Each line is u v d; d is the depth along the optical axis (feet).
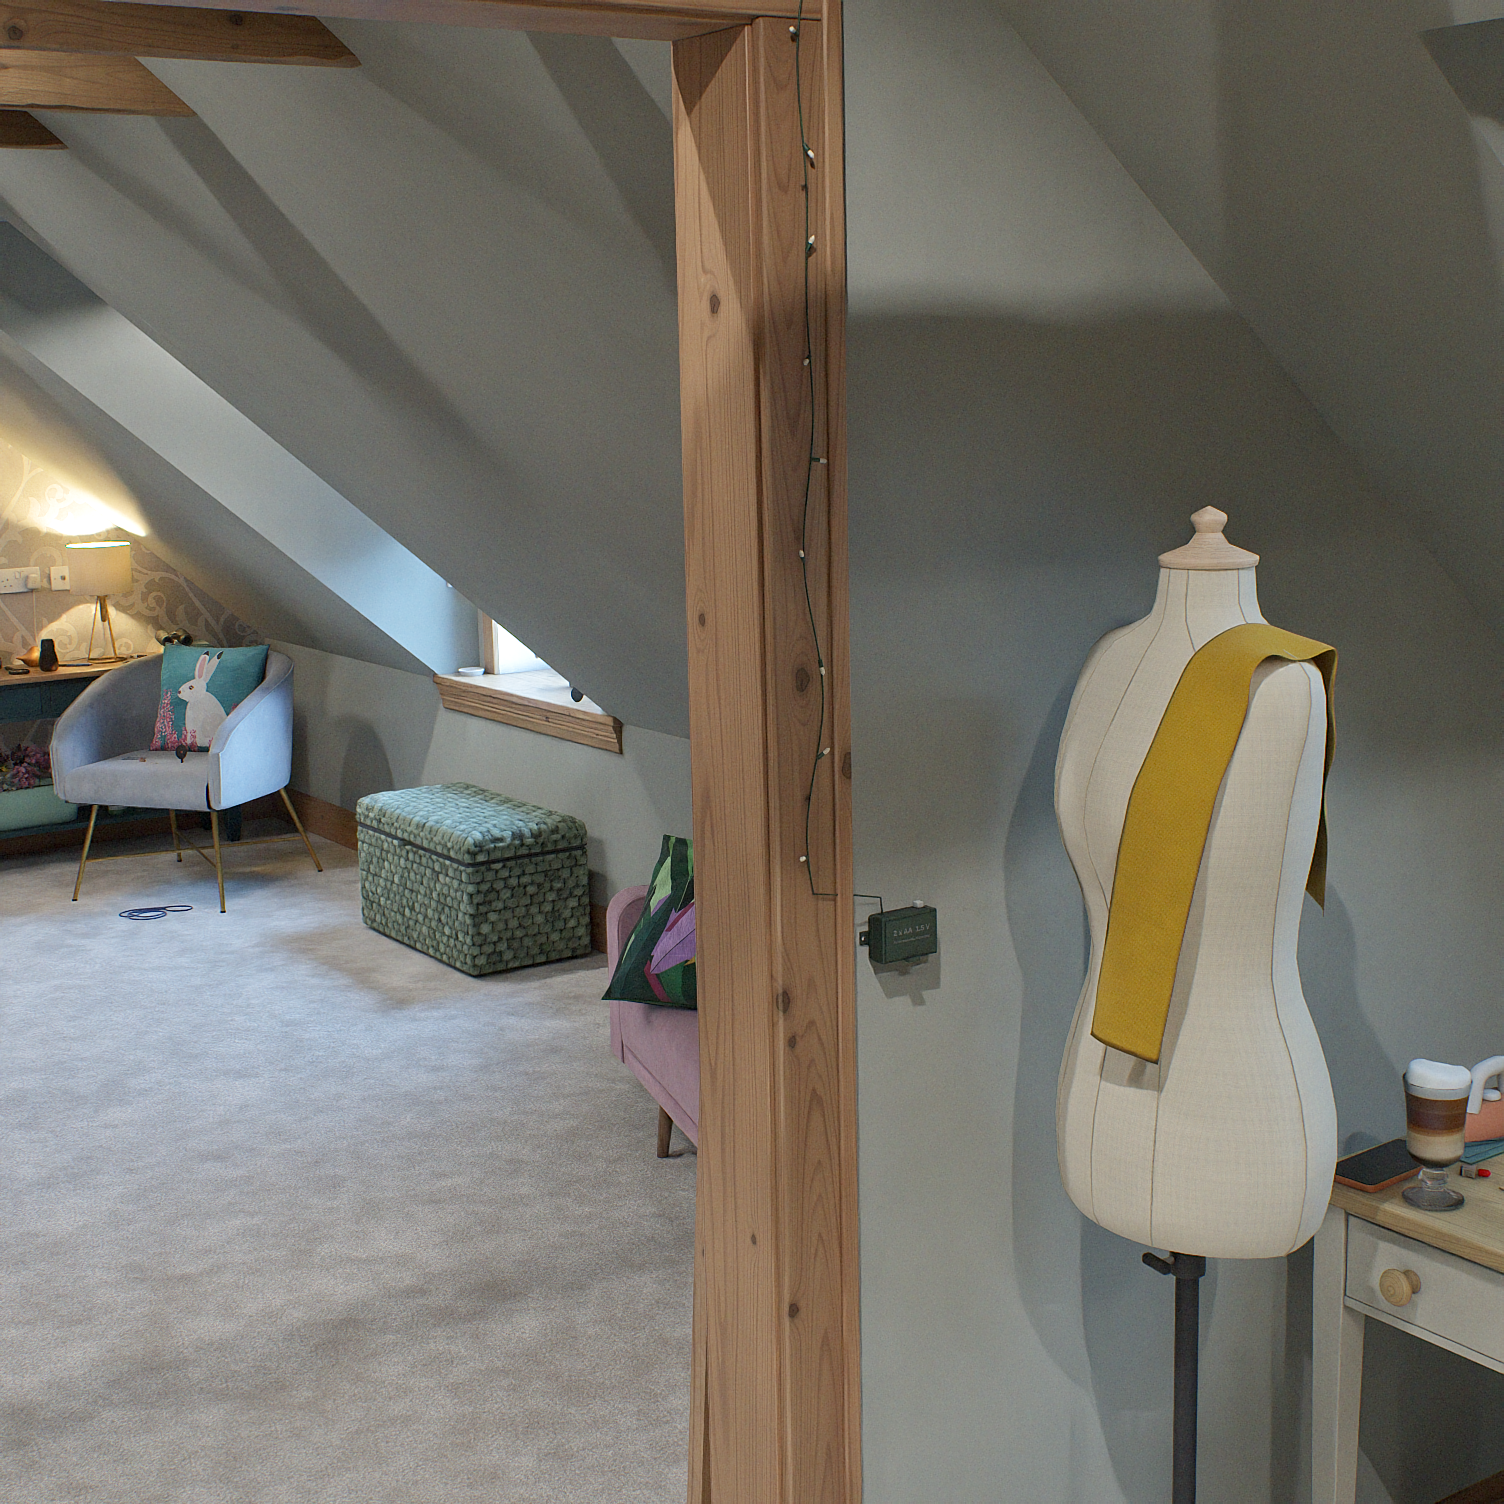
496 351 13.099
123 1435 11.717
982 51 7.288
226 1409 11.982
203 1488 11.143
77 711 23.470
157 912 22.973
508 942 20.308
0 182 15.805
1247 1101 6.869
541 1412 11.864
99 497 25.054
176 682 24.053
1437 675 9.087
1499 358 7.480
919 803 7.586
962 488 7.500
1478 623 9.193
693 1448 8.425
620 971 14.781
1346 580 8.684
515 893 20.271
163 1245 14.243
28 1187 15.311
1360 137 6.847
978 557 7.584
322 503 22.138
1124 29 7.023
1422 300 7.430
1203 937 6.882
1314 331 7.969
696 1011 14.626
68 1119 16.683
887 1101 7.693
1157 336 7.919
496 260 11.800
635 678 18.454
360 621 22.960
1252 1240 6.932
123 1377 12.391
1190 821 6.699
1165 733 6.779
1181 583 6.957
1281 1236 6.930
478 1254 13.983
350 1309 13.213
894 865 7.561
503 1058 17.900
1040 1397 8.339
